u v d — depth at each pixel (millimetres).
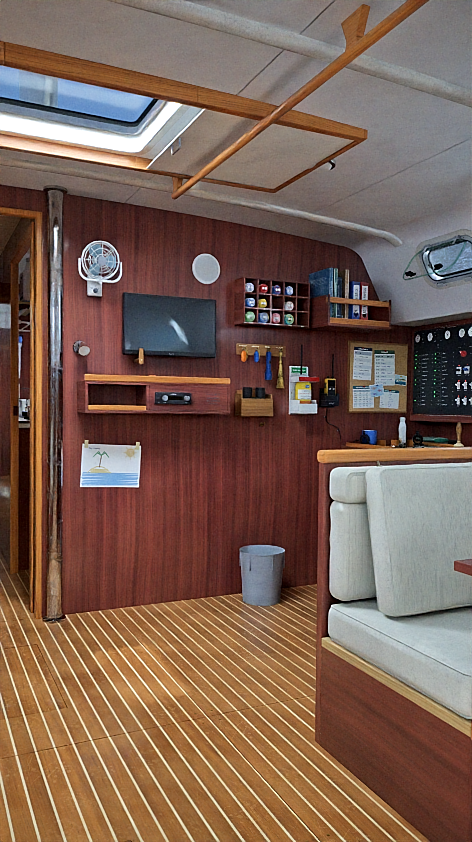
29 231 3278
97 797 1764
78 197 3218
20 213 3098
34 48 1879
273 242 3668
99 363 3289
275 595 3457
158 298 3307
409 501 1886
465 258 3307
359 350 3921
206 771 1893
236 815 1694
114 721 2181
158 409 3246
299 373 3760
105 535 3332
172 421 3459
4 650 2792
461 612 1928
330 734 1990
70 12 1707
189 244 3464
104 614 3273
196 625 3126
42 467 3192
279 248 3685
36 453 3170
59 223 3098
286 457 3751
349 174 2781
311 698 2367
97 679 2509
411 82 1975
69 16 1725
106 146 2600
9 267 4094
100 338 3287
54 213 3086
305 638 2970
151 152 2642
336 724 1961
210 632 3033
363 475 1954
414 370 4058
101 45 1863
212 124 2266
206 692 2406
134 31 1791
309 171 2690
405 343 4071
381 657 1774
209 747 2024
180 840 1596
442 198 2978
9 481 4142
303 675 2566
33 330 3232
